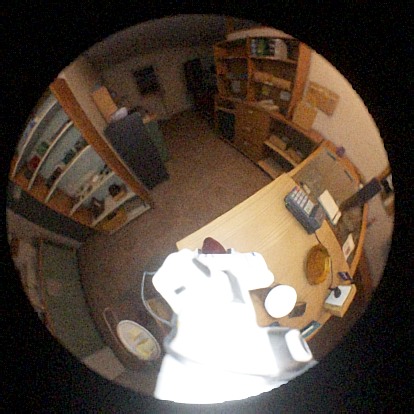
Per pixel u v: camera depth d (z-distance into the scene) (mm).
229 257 207
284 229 307
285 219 320
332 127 415
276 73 481
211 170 1657
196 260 115
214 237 334
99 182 769
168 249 1232
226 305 75
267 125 952
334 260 203
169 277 105
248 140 1388
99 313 821
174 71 1830
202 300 86
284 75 434
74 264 1072
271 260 275
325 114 399
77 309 581
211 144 1965
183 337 51
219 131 1863
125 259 1223
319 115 470
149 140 1031
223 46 464
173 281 103
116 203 1087
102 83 846
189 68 1383
